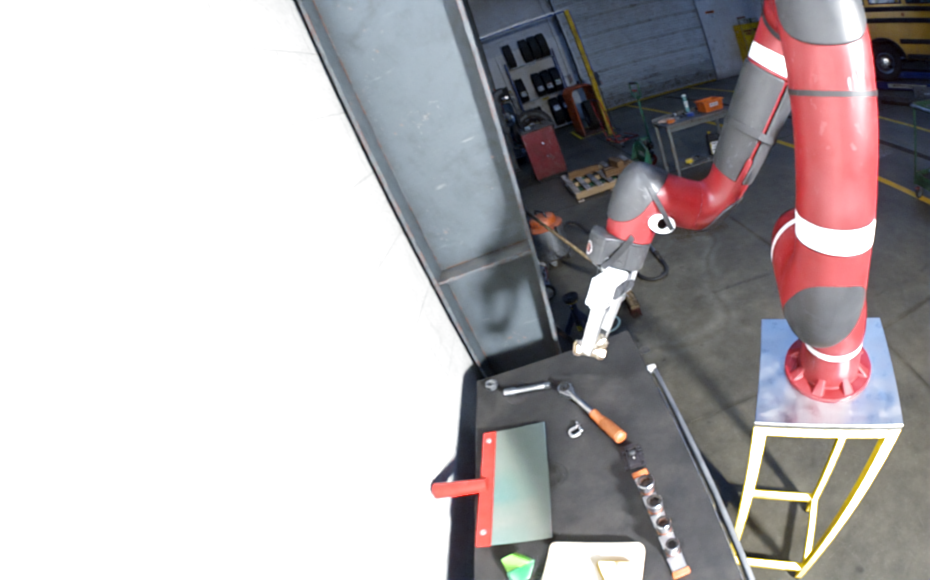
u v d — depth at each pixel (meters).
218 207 0.488
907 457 0.914
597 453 0.766
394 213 1.189
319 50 0.898
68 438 0.191
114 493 0.215
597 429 0.821
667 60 9.810
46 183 0.215
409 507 0.702
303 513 0.448
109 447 0.232
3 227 0.163
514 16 9.629
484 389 1.093
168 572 0.226
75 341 0.230
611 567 0.518
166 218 0.387
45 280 0.208
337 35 0.958
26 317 0.180
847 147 0.262
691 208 0.574
